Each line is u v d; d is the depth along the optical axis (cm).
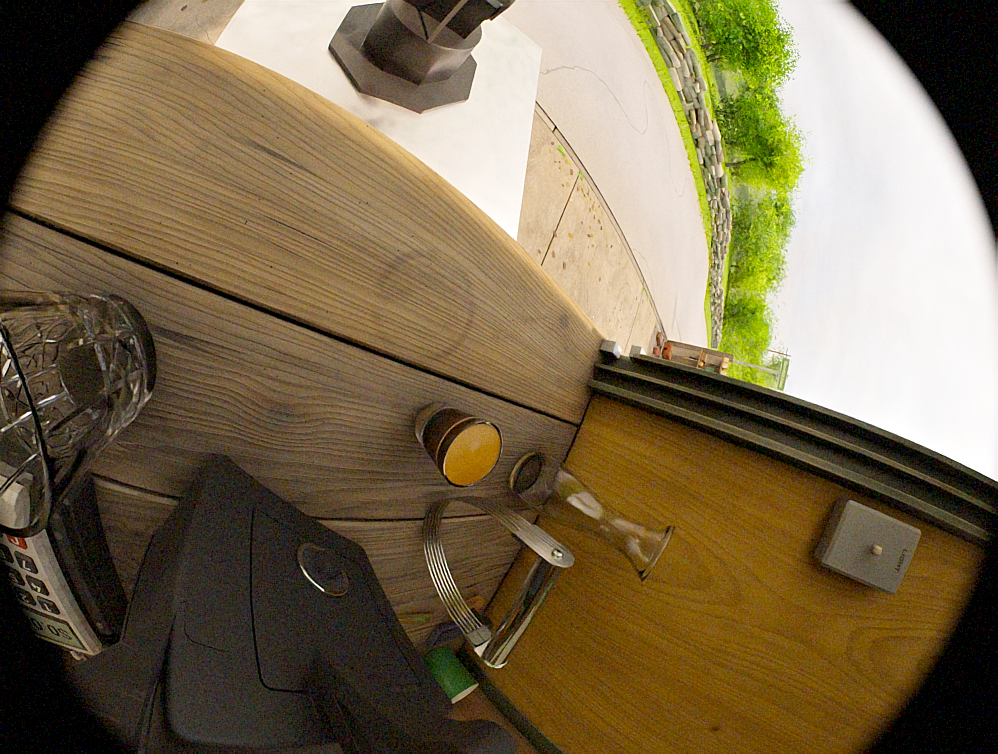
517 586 37.2
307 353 14.0
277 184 9.5
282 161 9.1
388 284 16.1
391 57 14.6
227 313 10.1
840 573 8.4
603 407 37.0
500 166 32.2
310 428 15.1
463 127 26.5
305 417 14.8
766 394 19.9
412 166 14.1
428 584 27.1
